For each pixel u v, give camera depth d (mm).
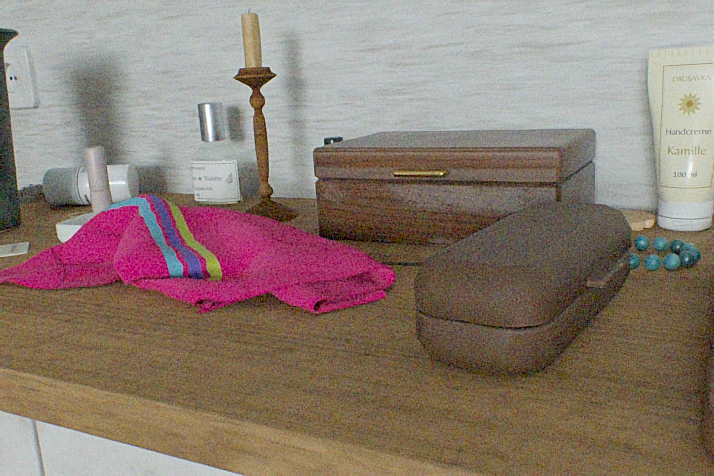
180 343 372
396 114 710
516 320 291
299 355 346
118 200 811
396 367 325
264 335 375
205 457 297
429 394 297
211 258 476
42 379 339
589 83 616
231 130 812
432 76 682
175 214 524
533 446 252
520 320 291
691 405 275
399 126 711
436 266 312
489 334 297
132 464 347
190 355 355
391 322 383
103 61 880
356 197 557
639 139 608
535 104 642
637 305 386
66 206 819
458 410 282
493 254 316
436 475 244
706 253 476
